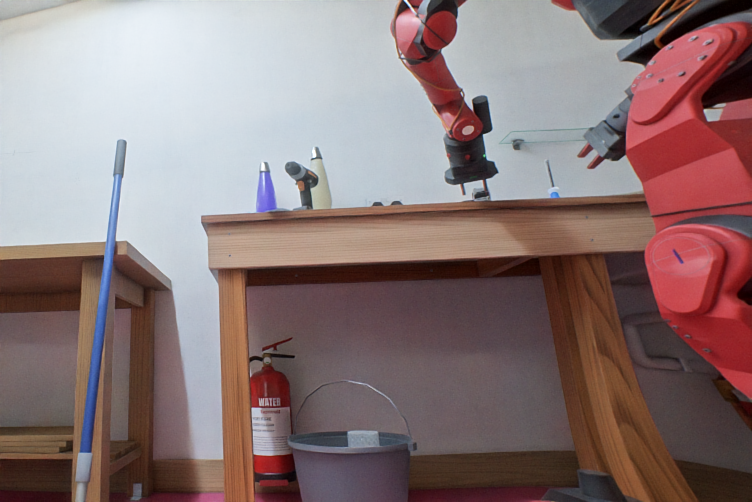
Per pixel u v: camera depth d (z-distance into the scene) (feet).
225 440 3.920
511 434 5.685
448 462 5.618
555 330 4.478
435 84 3.506
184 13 7.711
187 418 6.073
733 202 2.584
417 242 4.135
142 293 6.188
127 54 7.599
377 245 4.159
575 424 4.224
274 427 5.435
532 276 6.151
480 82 6.936
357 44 7.279
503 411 5.762
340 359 6.096
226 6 7.675
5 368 6.448
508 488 5.407
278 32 7.458
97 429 4.209
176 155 7.059
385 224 4.201
